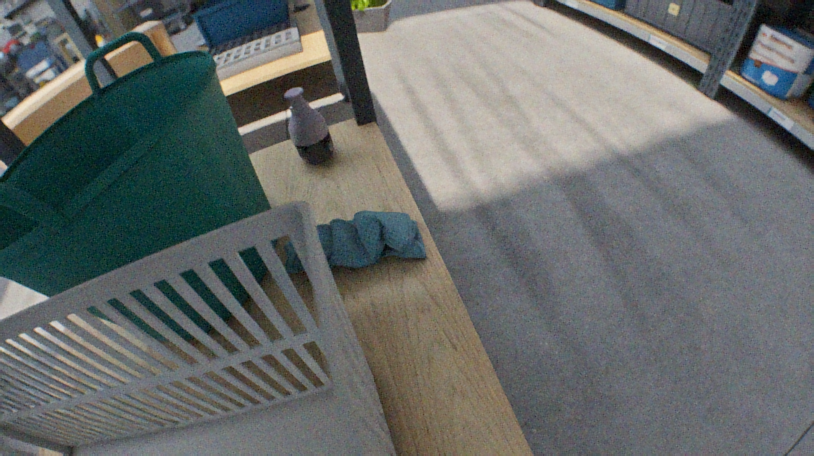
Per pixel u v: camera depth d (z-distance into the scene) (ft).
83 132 1.276
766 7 2.687
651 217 2.199
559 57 3.985
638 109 3.080
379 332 1.279
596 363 1.645
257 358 0.855
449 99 3.504
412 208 1.669
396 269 1.455
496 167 2.725
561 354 1.715
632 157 2.624
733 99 3.112
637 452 1.308
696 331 1.624
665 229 2.114
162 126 0.772
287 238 1.651
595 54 4.001
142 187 0.775
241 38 3.852
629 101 3.189
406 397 1.107
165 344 1.330
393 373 1.169
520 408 1.571
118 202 0.725
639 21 3.813
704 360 1.507
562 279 2.008
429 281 1.397
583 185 2.483
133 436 1.038
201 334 0.712
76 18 1.974
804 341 1.378
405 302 1.349
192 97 0.867
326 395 1.127
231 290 1.310
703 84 3.138
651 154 2.623
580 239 2.174
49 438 0.892
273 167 2.055
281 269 0.650
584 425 1.454
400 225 1.451
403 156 2.961
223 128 1.089
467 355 1.177
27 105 2.997
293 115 1.746
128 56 4.533
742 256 1.856
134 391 0.804
